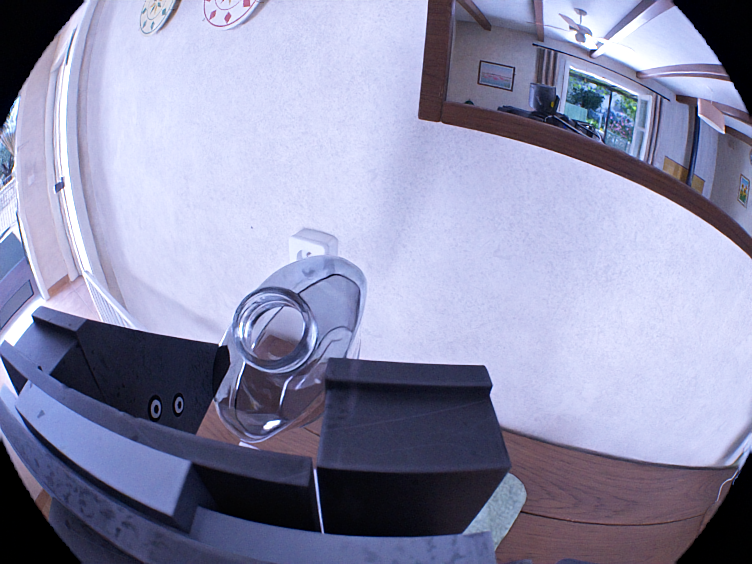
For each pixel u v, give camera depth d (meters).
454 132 0.374
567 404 0.489
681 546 0.197
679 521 0.277
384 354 0.614
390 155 0.425
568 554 0.333
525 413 0.539
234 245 0.654
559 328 0.435
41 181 1.494
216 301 0.796
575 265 0.384
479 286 0.463
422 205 0.442
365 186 0.464
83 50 0.538
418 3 0.299
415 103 0.375
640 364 0.393
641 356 0.387
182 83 0.504
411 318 0.545
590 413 0.476
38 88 0.909
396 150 0.418
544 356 0.468
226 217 0.625
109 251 1.088
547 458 0.505
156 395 0.079
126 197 0.805
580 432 0.504
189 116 0.539
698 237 0.272
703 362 0.325
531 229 0.391
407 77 0.360
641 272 0.340
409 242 0.478
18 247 2.550
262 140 0.497
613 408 0.449
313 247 0.510
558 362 0.461
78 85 0.633
